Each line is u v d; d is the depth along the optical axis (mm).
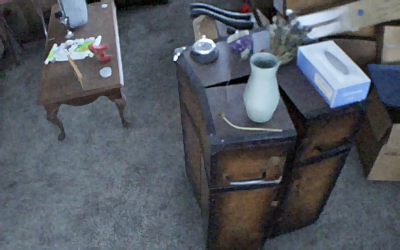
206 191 1361
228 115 1071
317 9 1523
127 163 2172
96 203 2072
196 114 1312
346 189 1623
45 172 2335
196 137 1430
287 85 1071
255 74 901
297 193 1310
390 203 1481
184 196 1920
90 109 2563
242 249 1568
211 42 1227
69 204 2119
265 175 1090
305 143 1062
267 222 1357
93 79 2132
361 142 1657
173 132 2208
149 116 2359
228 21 1935
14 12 3981
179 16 2986
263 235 1446
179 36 2797
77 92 2103
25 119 2718
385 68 1424
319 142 1073
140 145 2224
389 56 1417
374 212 1497
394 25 1341
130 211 1966
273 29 1202
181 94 1465
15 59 3183
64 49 2413
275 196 1206
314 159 1141
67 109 2637
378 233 1428
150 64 2678
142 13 3179
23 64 3220
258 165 1079
